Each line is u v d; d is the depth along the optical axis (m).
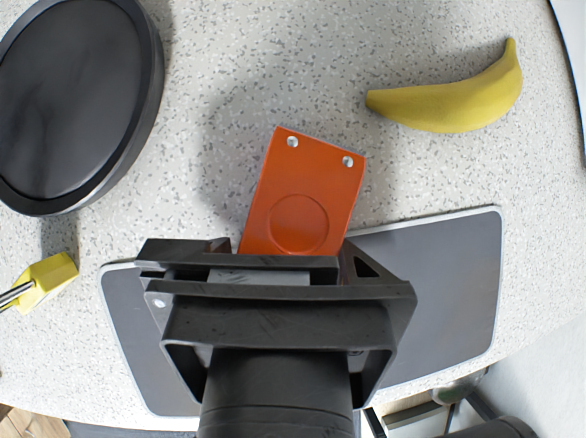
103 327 0.203
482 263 0.217
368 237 0.206
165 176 0.192
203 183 0.195
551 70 0.201
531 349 0.739
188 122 0.188
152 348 0.206
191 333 0.097
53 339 0.202
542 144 0.210
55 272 0.167
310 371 0.091
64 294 0.197
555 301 0.238
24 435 0.792
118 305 0.199
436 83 0.196
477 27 0.191
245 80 0.187
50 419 1.035
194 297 0.107
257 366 0.091
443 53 0.193
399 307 0.108
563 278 0.235
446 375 0.235
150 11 0.173
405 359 0.224
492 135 0.205
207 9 0.177
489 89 0.164
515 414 0.762
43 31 0.151
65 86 0.161
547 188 0.217
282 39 0.184
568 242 0.229
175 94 0.185
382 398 0.231
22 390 0.207
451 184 0.208
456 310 0.221
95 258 0.196
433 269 0.213
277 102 0.191
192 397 0.124
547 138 0.210
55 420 1.071
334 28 0.185
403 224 0.206
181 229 0.198
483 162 0.208
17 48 0.150
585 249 0.234
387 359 0.100
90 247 0.194
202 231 0.199
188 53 0.181
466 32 0.191
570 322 0.573
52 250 0.192
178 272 0.129
